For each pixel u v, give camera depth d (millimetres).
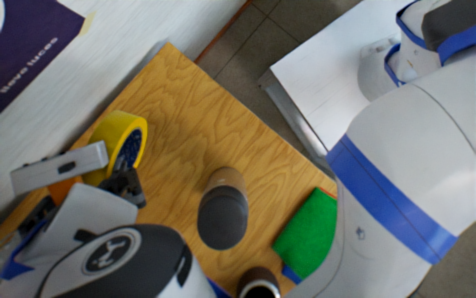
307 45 1083
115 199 379
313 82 1060
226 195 634
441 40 408
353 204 314
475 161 288
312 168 922
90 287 269
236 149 920
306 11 1788
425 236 288
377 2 1127
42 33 505
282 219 892
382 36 1105
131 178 500
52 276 296
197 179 898
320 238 862
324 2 1804
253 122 937
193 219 878
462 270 1584
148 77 943
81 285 270
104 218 366
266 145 927
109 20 653
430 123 300
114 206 372
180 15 992
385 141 303
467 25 399
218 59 1708
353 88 1065
